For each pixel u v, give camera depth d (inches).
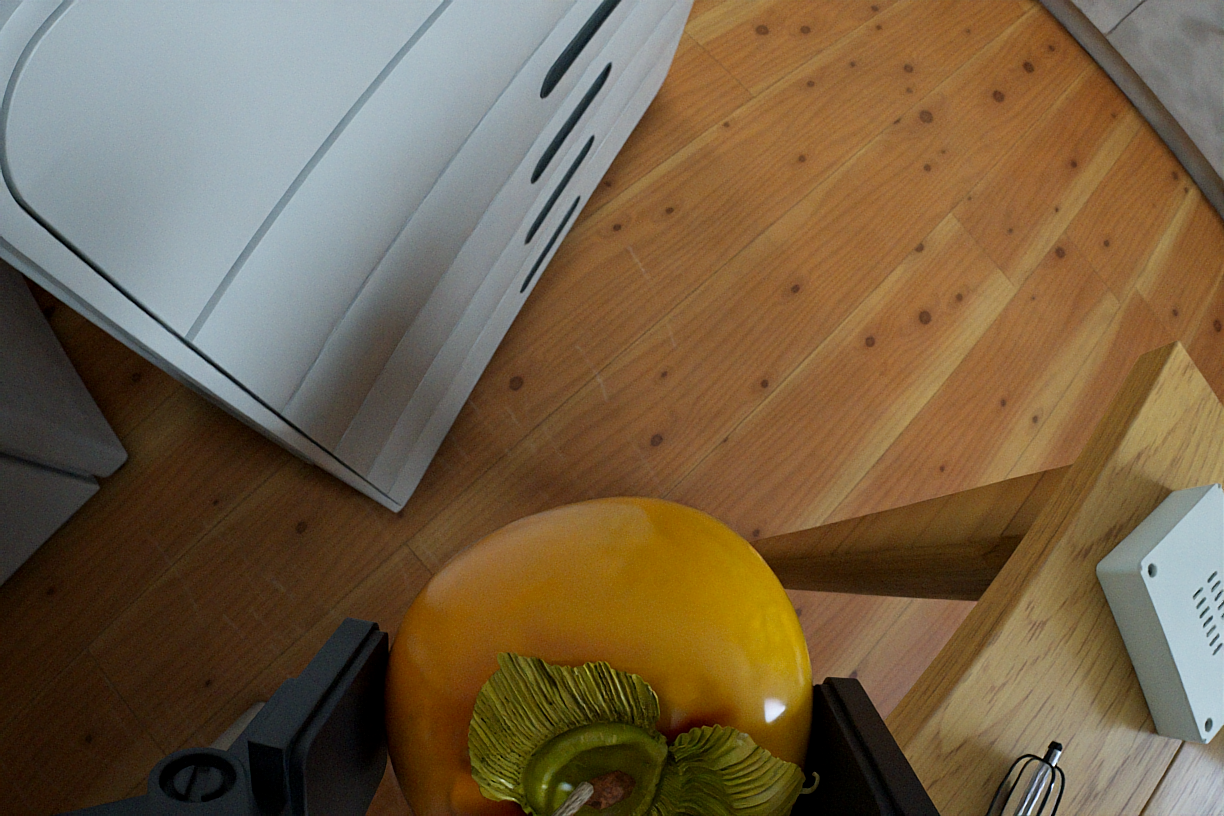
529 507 38.52
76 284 7.06
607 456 39.85
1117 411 12.76
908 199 47.48
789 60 48.44
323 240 12.97
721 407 41.62
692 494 40.21
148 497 34.84
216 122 8.09
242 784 2.82
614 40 26.12
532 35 17.51
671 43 39.09
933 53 51.53
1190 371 12.55
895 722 10.71
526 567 4.06
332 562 36.04
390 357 21.49
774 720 3.87
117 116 6.36
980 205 48.70
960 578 18.81
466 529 37.68
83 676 32.03
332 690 3.66
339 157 11.81
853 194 46.66
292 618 35.02
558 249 42.02
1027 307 47.47
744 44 48.04
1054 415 45.93
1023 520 15.55
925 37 51.81
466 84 15.39
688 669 3.77
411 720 3.86
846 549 24.57
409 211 16.50
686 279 43.01
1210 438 12.30
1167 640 9.89
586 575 3.95
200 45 6.99
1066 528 11.21
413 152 14.79
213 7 6.82
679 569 4.02
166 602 33.87
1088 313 48.59
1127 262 50.74
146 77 6.46
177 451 35.68
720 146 45.60
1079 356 47.51
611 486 39.53
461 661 3.80
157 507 34.84
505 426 39.23
